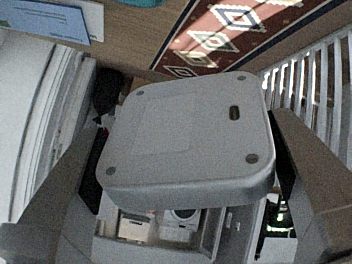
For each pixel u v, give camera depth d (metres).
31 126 1.183
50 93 1.251
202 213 4.532
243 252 3.170
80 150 0.087
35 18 0.322
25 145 1.153
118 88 2.745
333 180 0.067
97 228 3.783
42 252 0.051
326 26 1.367
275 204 4.948
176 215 3.944
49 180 0.075
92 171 0.083
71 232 0.064
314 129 3.390
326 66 1.445
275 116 0.094
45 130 1.224
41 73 1.204
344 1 1.114
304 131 0.086
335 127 1.246
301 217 0.070
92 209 0.079
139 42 0.392
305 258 0.062
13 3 0.279
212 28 1.672
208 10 1.488
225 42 1.813
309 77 1.549
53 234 0.055
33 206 0.066
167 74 2.591
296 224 0.075
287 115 0.094
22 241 0.052
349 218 0.054
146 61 0.457
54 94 1.269
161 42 0.381
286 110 0.097
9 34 1.130
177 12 0.301
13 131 1.096
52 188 0.072
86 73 2.456
